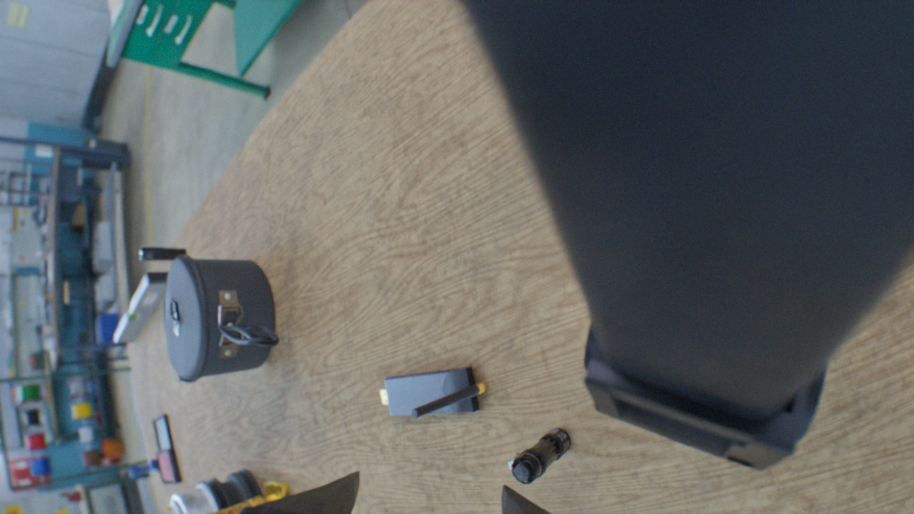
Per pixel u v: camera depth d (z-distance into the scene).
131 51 1.496
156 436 0.829
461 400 0.304
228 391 0.592
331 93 0.450
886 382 0.177
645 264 0.059
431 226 0.363
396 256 0.386
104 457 4.320
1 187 4.281
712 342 0.069
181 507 0.461
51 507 3.632
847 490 0.184
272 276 0.512
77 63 4.674
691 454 0.241
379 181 0.401
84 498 2.705
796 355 0.058
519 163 0.316
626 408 0.135
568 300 0.292
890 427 0.173
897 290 0.175
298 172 0.482
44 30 3.919
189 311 0.437
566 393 0.292
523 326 0.312
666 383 0.102
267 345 0.385
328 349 0.444
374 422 0.403
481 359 0.333
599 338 0.101
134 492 4.274
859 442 0.183
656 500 0.252
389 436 0.391
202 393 0.656
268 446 0.524
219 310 0.439
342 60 0.441
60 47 4.288
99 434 4.646
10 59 3.926
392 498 0.389
